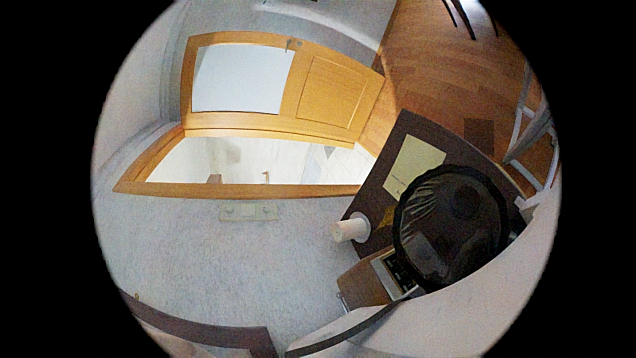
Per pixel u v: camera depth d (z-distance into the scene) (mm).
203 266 215
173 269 145
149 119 389
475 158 127
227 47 492
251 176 3186
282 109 1084
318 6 539
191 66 419
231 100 842
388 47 965
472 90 395
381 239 320
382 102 1232
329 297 282
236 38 463
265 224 415
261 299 224
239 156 2711
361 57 1112
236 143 2489
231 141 2407
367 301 124
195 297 134
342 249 431
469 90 418
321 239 442
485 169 110
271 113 1084
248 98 901
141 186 198
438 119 725
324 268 357
